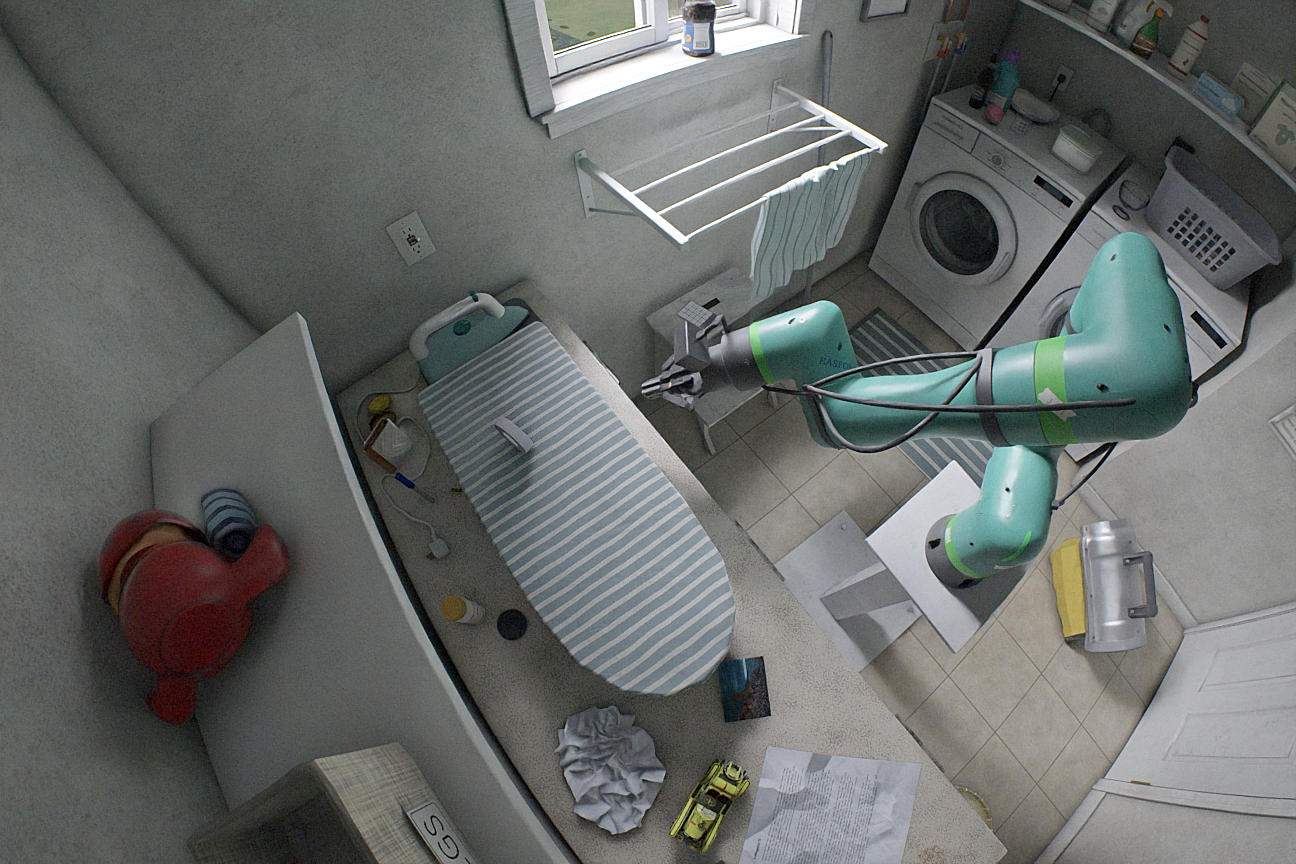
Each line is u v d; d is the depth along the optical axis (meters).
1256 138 0.731
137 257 0.458
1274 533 0.893
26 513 0.183
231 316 0.708
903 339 2.118
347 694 0.263
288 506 0.328
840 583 1.551
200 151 0.521
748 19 1.068
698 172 1.271
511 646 0.784
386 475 0.942
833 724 0.695
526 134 0.891
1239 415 0.935
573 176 1.044
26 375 0.221
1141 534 1.468
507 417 0.870
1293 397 0.740
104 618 0.216
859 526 1.736
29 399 0.219
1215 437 1.042
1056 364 0.415
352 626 0.285
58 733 0.132
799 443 1.909
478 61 0.715
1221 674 0.987
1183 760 0.880
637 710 0.728
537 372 0.912
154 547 0.227
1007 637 1.480
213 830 0.149
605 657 0.672
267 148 0.595
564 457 0.827
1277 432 0.812
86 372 0.301
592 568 0.737
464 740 0.251
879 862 0.570
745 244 1.686
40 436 0.221
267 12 0.447
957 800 0.604
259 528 0.287
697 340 0.748
